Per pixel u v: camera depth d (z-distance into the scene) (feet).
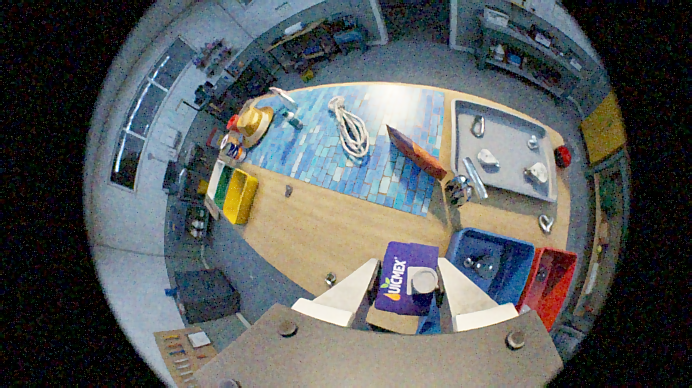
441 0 6.849
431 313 0.929
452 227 1.090
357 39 5.446
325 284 1.298
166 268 3.381
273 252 1.578
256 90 7.586
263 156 2.038
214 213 3.107
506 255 0.832
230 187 1.885
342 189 1.478
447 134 1.279
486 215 1.004
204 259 6.893
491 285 0.812
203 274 4.496
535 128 0.864
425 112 1.399
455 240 0.892
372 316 1.085
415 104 1.457
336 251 1.351
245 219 1.799
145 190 2.902
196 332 1.932
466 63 4.295
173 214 4.262
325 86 2.007
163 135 3.430
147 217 3.011
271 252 1.588
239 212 1.683
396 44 5.793
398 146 1.283
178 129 4.414
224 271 5.820
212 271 5.186
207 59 4.171
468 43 3.902
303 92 2.143
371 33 5.501
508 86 3.449
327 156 1.632
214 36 3.572
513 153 0.988
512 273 0.700
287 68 8.603
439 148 1.272
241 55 6.103
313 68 7.246
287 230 1.580
